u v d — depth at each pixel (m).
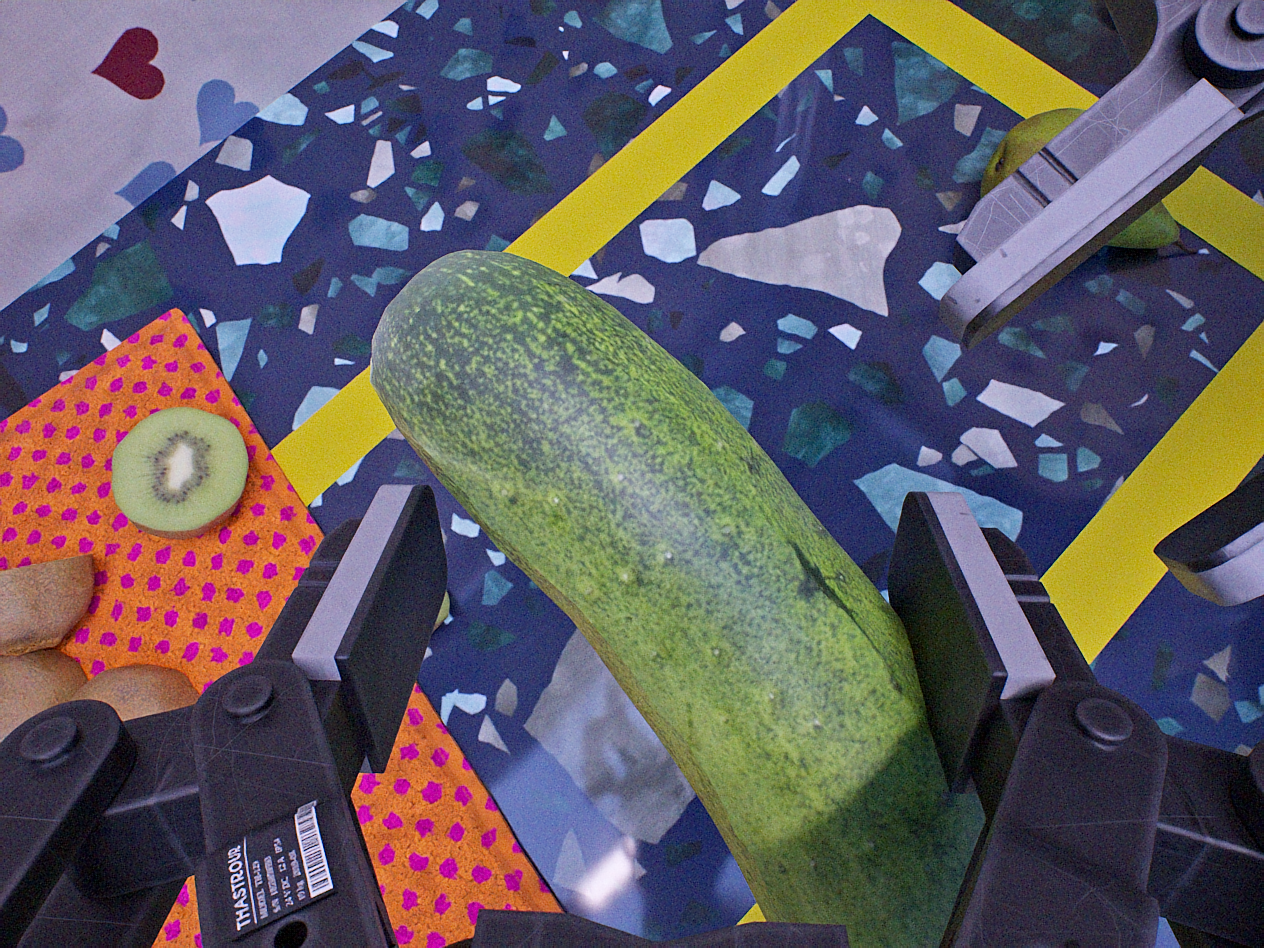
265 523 0.362
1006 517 0.341
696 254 0.393
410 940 0.305
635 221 0.401
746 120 0.415
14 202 0.381
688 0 0.443
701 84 0.424
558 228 0.403
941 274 0.379
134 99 0.388
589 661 0.336
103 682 0.317
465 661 0.340
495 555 0.353
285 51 0.428
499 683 0.336
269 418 0.383
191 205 0.426
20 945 0.082
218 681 0.086
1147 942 0.057
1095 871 0.062
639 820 0.315
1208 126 0.092
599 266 0.395
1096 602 0.327
